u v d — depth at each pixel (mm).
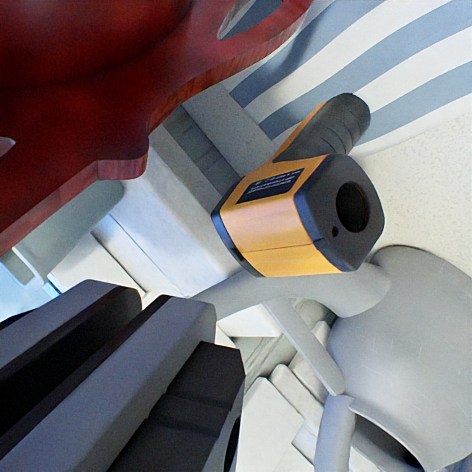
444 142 264
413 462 317
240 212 188
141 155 115
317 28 265
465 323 296
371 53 255
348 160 171
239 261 210
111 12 109
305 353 287
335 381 290
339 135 251
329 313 446
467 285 311
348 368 292
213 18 150
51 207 108
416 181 297
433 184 290
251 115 351
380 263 338
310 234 163
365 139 298
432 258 322
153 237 322
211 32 146
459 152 262
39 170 105
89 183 117
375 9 235
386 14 233
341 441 270
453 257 320
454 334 290
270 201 172
